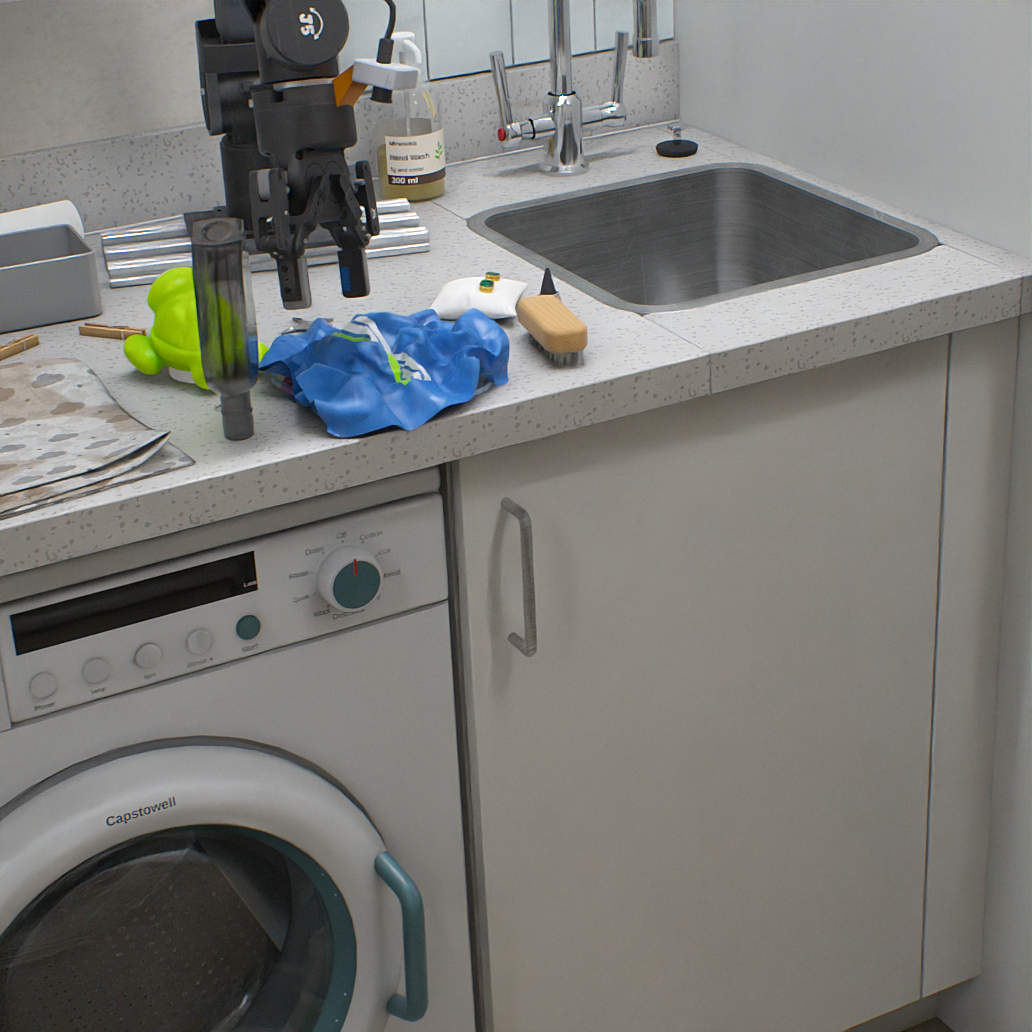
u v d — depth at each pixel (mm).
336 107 1607
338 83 1602
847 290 1912
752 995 2157
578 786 1946
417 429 1679
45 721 1666
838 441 1946
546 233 2197
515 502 1783
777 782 2066
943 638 2104
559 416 1739
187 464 1623
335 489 1663
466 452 1708
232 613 1707
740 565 1944
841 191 2176
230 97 1985
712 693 1984
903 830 2176
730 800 2044
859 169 2163
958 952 2287
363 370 1711
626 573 1883
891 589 2046
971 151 2003
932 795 2178
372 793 1843
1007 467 2061
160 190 2173
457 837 1906
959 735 2165
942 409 1993
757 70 2281
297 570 1721
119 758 1701
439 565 1786
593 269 2240
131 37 2118
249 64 1970
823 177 2221
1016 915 2235
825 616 2017
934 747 2154
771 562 1960
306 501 1707
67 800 1666
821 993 2206
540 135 2245
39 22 2070
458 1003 1978
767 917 2127
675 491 1877
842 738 2087
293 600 1730
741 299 1903
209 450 1651
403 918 1801
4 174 2091
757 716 2022
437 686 1835
